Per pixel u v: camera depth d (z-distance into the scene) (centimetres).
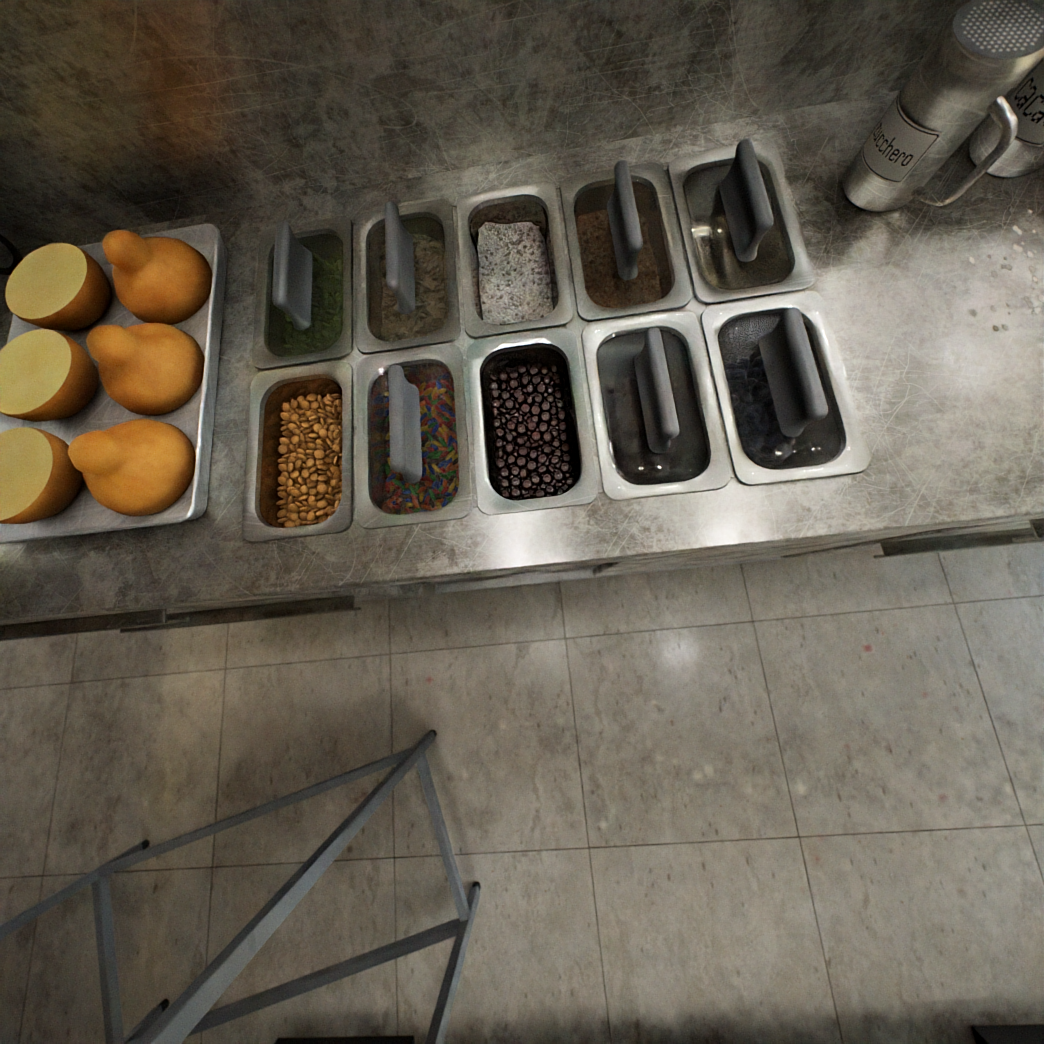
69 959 109.4
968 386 29.5
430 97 32.9
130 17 27.1
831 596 110.2
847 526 28.3
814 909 96.2
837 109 35.8
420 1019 99.0
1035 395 28.9
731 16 29.8
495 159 37.9
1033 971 90.0
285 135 34.5
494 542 30.5
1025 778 97.5
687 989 95.2
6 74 29.2
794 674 107.1
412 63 30.7
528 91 33.1
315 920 105.7
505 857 104.6
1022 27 24.1
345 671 118.6
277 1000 91.4
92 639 128.4
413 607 120.7
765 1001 93.4
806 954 94.5
